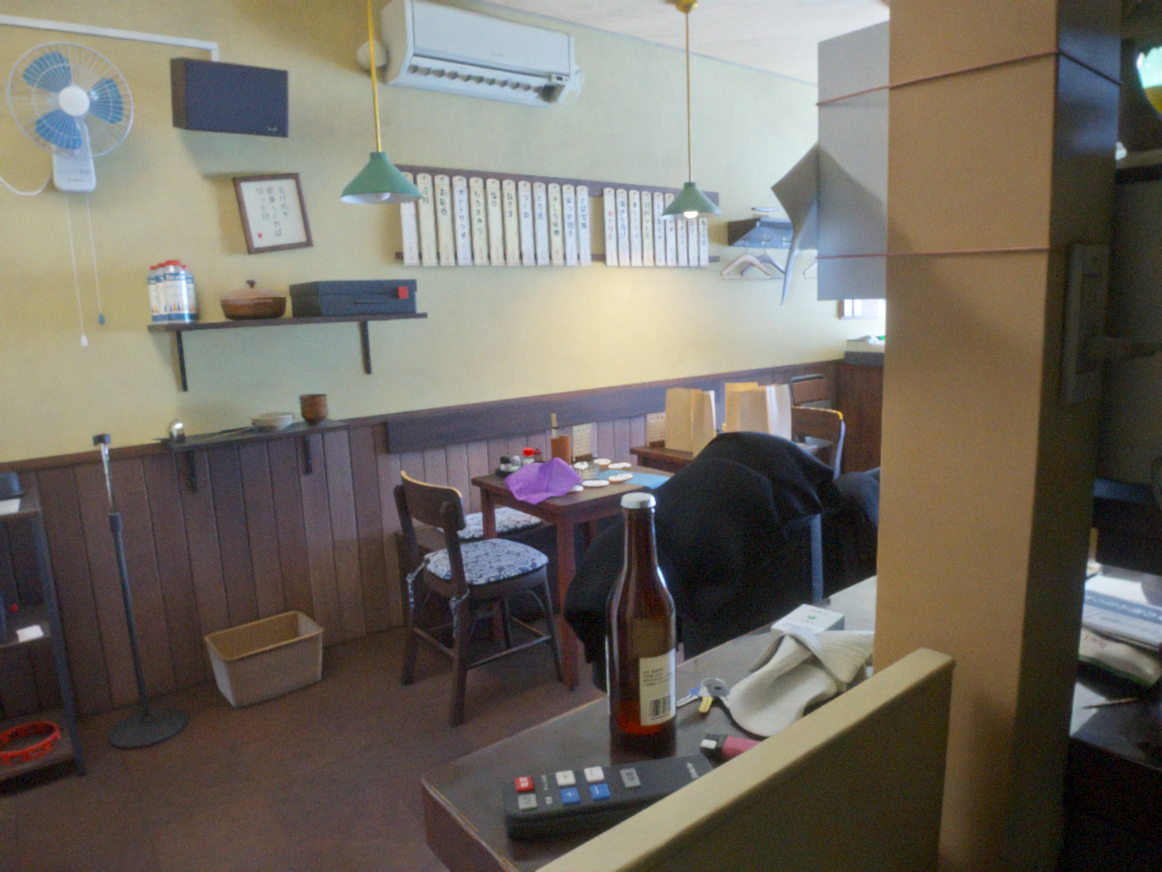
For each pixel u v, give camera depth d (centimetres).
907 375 62.9
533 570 266.8
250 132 251.8
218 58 261.9
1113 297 61.6
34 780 223.4
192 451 272.9
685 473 129.8
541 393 366.2
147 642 270.7
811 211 73.3
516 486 271.1
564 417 373.8
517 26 309.9
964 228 57.5
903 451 64.1
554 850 57.1
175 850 193.0
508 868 55.5
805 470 126.8
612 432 396.8
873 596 103.7
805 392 487.9
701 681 82.4
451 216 326.4
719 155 422.2
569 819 58.9
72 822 204.0
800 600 125.4
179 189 260.7
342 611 316.3
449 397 336.0
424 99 312.4
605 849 40.9
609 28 361.7
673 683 70.0
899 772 57.6
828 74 65.3
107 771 228.3
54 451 246.5
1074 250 54.3
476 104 327.3
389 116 304.2
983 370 57.9
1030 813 64.2
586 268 374.3
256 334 282.7
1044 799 66.1
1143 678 76.2
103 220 247.6
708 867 44.1
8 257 232.4
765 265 456.7
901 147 60.5
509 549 279.8
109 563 260.4
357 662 299.8
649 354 406.6
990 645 60.2
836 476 374.2
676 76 396.1
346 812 208.0
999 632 59.5
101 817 206.2
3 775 212.1
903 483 64.5
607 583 129.4
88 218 244.8
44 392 242.9
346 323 303.6
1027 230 53.9
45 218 237.3
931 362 61.1
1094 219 57.6
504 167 339.5
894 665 60.2
